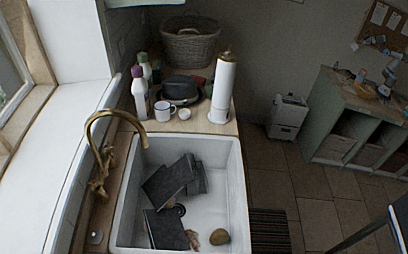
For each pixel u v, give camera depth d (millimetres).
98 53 791
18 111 754
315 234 1791
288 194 1964
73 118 784
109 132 942
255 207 1900
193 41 1104
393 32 1047
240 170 939
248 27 1414
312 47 1457
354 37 1244
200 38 1080
